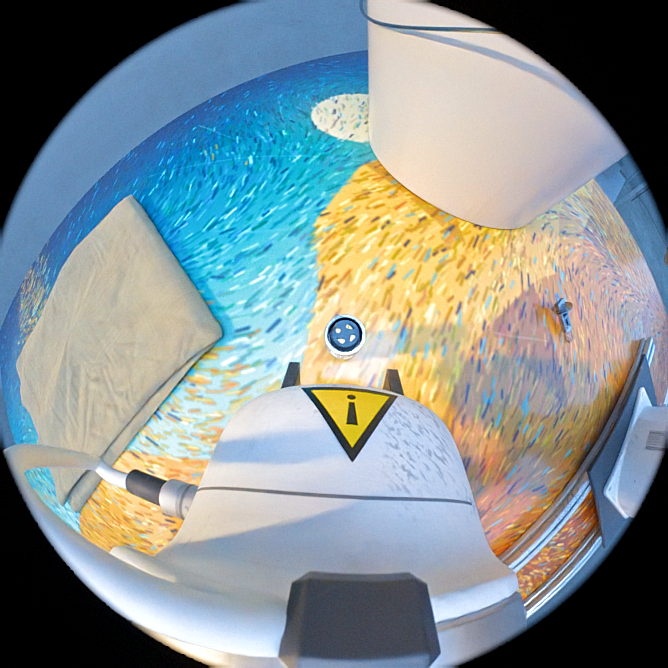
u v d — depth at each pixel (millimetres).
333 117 208
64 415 149
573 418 156
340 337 106
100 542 137
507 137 88
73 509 135
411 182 177
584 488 126
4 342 176
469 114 88
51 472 141
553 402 160
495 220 168
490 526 145
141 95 250
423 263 178
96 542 136
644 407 122
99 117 220
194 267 181
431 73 77
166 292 160
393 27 59
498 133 89
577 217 190
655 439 84
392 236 182
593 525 132
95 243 174
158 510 149
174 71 249
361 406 56
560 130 62
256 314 174
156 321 162
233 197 191
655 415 98
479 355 167
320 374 167
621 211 1224
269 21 235
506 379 164
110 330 163
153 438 160
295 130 205
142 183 201
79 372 156
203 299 176
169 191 196
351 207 187
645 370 134
